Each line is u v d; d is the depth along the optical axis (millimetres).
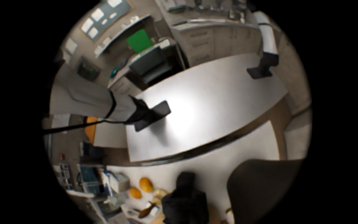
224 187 170
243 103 236
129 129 367
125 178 268
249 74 253
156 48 612
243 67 274
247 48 747
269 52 99
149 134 319
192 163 239
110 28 407
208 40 700
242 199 52
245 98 237
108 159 1423
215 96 281
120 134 989
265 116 728
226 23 413
